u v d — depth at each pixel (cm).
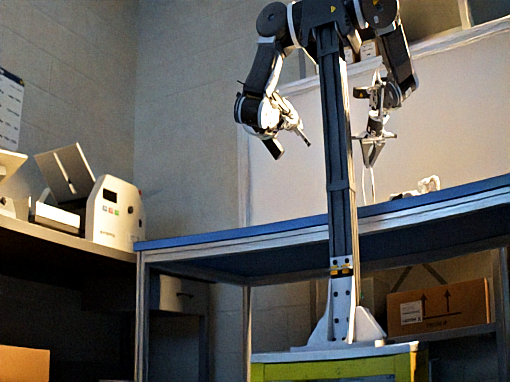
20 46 325.7
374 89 166.0
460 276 246.9
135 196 283.9
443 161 212.5
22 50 326.5
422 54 226.6
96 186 265.9
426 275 258.2
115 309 292.1
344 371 103.1
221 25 382.5
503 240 185.4
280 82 342.5
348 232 124.6
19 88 319.6
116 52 404.0
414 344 101.4
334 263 123.7
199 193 358.2
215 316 327.4
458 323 205.9
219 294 329.9
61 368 294.4
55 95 344.2
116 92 396.3
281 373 110.6
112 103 390.5
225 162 352.3
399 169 223.9
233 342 315.4
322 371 105.7
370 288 235.8
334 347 109.1
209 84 375.9
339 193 128.4
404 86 142.5
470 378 229.5
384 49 140.1
